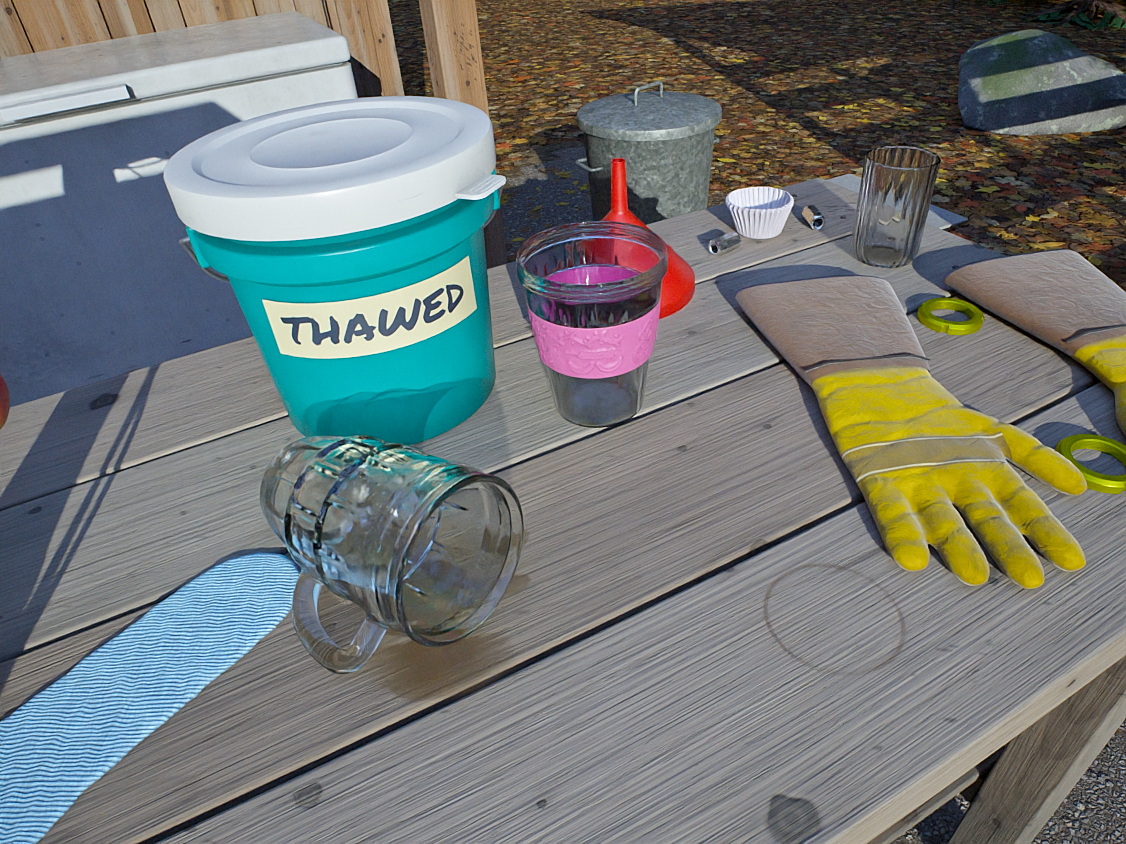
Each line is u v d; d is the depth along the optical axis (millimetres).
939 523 424
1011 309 604
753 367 589
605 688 370
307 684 382
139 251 1716
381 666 389
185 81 1580
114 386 627
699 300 681
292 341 472
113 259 1698
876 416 500
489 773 339
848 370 545
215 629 410
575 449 521
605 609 409
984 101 3436
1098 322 571
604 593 418
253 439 554
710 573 431
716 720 353
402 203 417
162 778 345
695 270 730
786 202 785
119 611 430
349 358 479
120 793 340
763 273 716
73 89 1492
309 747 354
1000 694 353
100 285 1713
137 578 448
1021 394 540
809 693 361
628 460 509
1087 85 3295
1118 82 3351
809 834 308
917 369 544
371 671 386
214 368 640
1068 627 380
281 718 367
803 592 410
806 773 329
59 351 1744
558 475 501
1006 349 588
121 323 1779
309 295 448
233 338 1932
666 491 482
